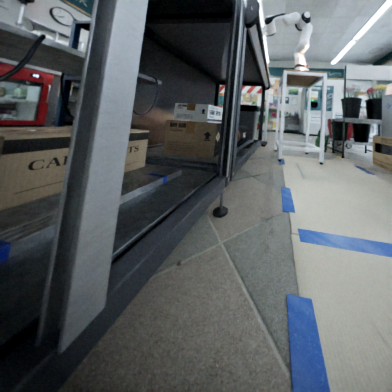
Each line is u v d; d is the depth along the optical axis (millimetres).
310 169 1044
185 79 1118
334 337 213
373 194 706
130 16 139
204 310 235
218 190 411
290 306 245
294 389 168
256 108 1715
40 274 149
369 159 1587
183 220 255
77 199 124
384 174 1065
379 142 1309
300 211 521
